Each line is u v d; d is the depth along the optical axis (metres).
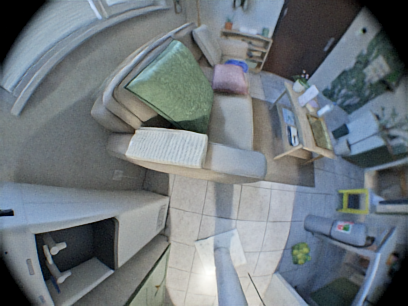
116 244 0.235
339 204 0.706
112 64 0.327
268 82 1.241
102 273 0.158
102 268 0.178
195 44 0.560
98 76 0.287
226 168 0.315
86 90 0.259
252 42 0.929
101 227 0.257
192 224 0.797
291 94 0.626
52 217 0.075
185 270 0.673
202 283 0.626
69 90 0.179
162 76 0.224
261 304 0.447
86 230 0.205
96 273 0.143
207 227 0.787
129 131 0.388
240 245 0.718
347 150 0.685
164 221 0.761
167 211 0.831
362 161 0.630
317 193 0.791
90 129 0.350
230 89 0.554
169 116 0.323
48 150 0.153
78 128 0.281
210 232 0.774
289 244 0.680
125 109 0.260
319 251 0.584
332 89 0.928
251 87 1.194
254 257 0.683
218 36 0.959
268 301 0.412
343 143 0.736
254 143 0.962
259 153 0.329
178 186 0.886
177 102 0.289
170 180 0.902
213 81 0.542
